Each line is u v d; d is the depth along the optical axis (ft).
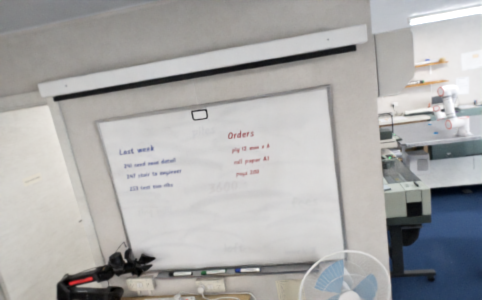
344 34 4.150
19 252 7.533
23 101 5.560
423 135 14.169
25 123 8.016
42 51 5.338
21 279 7.513
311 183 5.166
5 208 7.323
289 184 5.224
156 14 4.923
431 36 18.460
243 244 5.610
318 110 4.876
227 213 5.512
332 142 4.960
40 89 4.967
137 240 5.911
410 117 17.893
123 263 5.575
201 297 5.876
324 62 4.734
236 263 5.721
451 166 15.755
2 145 7.404
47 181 8.454
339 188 5.101
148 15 4.944
